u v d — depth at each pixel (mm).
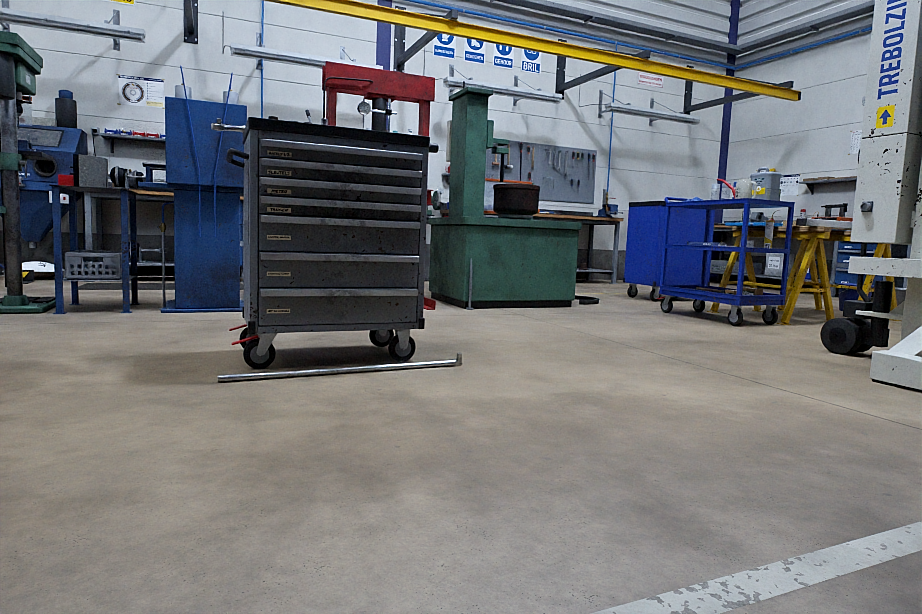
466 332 3429
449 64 7333
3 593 868
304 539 1061
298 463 1407
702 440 1687
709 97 9081
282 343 2880
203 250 3801
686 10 8761
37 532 1044
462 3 7312
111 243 6081
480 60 7488
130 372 2200
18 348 2528
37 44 5637
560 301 4883
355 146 2338
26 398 1826
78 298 3939
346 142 2322
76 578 914
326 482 1307
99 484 1248
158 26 6027
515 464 1455
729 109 9271
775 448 1642
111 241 6079
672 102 8802
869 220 2914
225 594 891
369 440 1583
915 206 2839
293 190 2261
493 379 2319
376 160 2378
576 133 8188
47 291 4598
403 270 2477
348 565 984
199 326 3271
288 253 2251
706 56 8968
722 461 1528
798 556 1066
